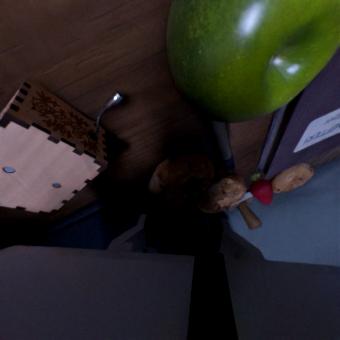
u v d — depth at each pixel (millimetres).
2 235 193
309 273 75
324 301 65
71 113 110
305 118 183
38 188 105
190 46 69
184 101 143
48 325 57
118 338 53
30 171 95
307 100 161
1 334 55
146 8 91
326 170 405
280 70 78
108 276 72
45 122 86
